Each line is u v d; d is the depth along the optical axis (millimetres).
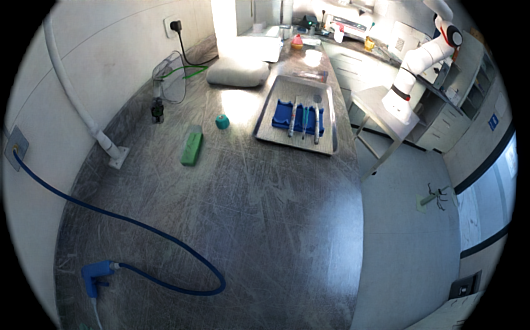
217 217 247
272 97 413
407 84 523
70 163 183
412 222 1010
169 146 327
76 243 171
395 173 1305
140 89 358
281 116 367
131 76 318
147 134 350
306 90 438
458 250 642
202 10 491
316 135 317
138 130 361
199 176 287
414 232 953
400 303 617
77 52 116
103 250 190
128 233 220
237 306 172
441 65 539
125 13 182
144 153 318
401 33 747
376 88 813
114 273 171
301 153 315
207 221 243
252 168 296
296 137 335
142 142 336
